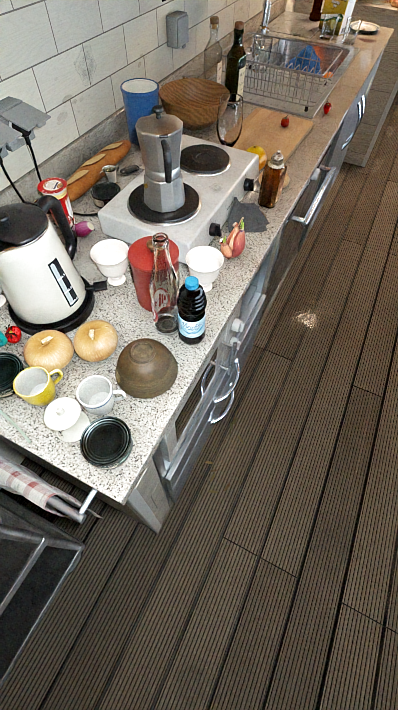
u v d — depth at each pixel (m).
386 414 1.617
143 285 0.699
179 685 1.087
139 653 1.127
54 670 1.098
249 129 1.206
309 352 1.801
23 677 1.087
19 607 1.064
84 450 0.563
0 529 0.662
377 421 1.621
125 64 1.104
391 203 2.556
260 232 0.930
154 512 1.066
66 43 0.890
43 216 0.598
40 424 0.617
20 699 1.059
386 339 1.859
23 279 0.610
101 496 1.114
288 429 1.563
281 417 1.594
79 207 0.970
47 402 0.629
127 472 0.575
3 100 0.791
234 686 1.088
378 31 1.931
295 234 1.584
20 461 1.444
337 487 1.431
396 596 1.230
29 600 1.074
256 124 1.228
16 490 0.650
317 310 1.960
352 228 2.382
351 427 1.577
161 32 1.199
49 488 0.651
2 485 0.665
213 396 1.109
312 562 1.280
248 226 0.936
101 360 0.672
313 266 2.160
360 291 2.051
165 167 0.700
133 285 0.810
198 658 1.124
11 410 0.630
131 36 1.081
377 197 2.598
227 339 1.021
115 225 0.847
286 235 1.302
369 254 2.236
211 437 1.533
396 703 1.076
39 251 0.591
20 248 0.568
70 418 0.557
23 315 0.686
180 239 0.792
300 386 1.687
